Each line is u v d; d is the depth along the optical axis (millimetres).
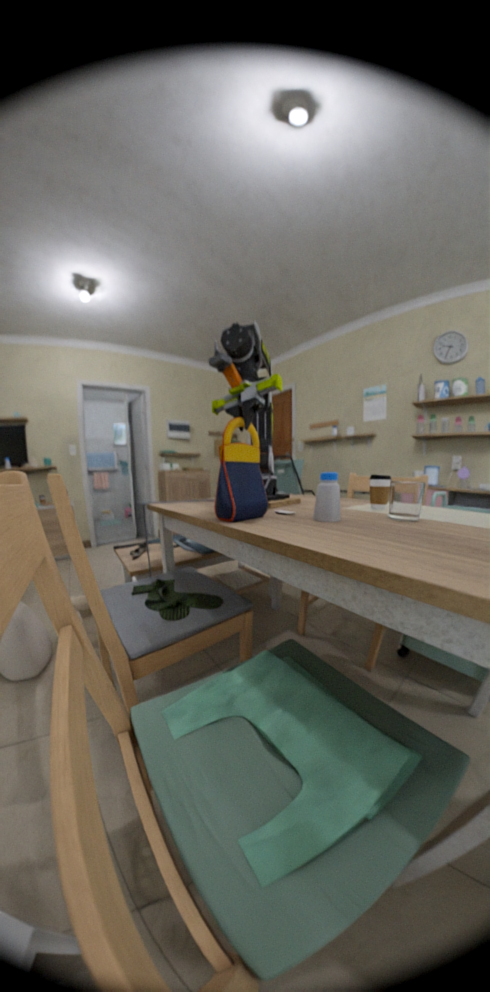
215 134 449
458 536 358
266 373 3359
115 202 801
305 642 1153
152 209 901
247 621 715
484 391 1335
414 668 891
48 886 207
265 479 807
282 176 693
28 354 2088
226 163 625
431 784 197
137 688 884
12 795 402
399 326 1800
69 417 2507
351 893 104
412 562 255
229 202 891
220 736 313
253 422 770
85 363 2461
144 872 297
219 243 1229
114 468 4972
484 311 1183
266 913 98
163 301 1859
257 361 517
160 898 243
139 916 195
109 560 2430
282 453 3388
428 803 175
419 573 224
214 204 904
